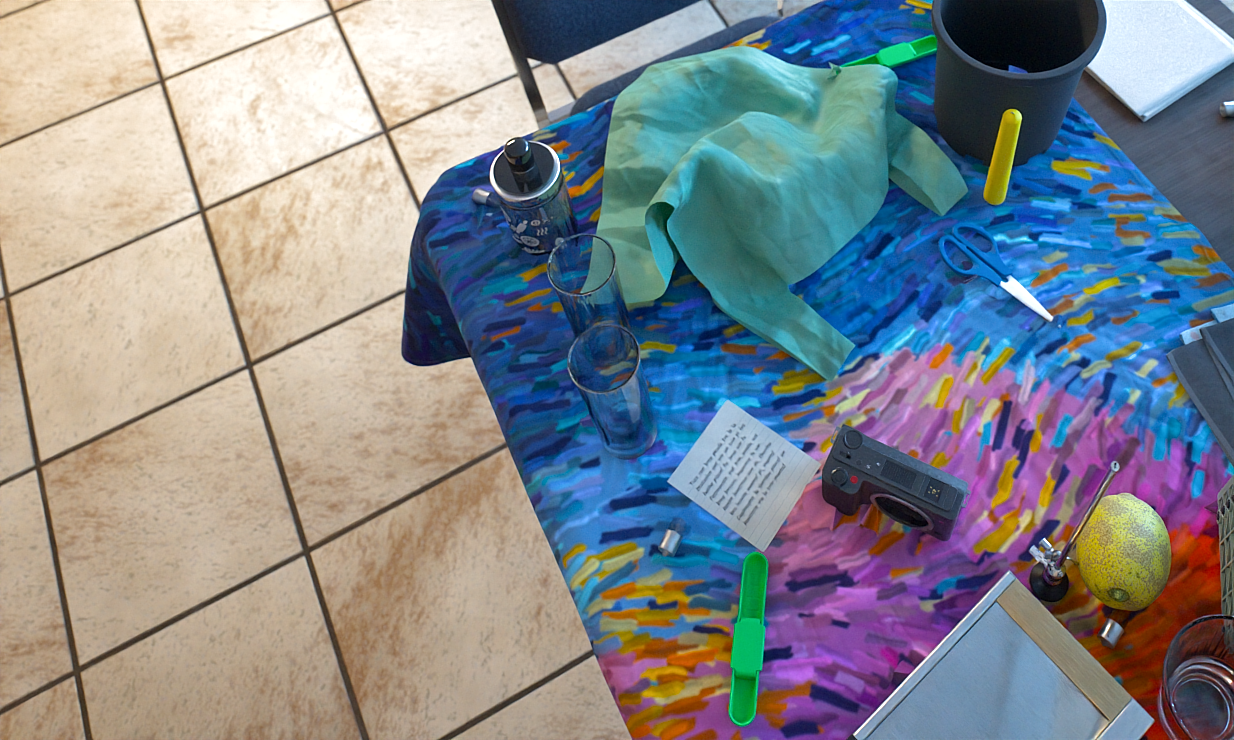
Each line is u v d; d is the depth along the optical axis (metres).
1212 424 1.075
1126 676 0.958
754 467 1.066
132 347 1.973
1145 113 1.272
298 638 1.695
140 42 2.369
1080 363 1.116
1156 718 0.939
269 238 2.090
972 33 1.272
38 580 1.752
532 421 1.096
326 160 2.184
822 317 1.151
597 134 1.290
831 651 0.975
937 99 1.237
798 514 1.041
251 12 2.407
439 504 1.802
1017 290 1.157
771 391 1.108
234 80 2.303
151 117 2.256
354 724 1.626
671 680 0.965
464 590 1.727
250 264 2.060
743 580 0.998
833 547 1.023
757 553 1.010
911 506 0.984
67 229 2.114
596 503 1.051
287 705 1.643
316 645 1.688
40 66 2.340
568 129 1.294
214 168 2.182
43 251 2.089
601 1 1.597
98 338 1.985
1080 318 1.140
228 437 1.876
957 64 1.137
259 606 1.722
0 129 2.251
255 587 1.738
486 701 1.639
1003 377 1.110
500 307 1.168
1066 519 1.032
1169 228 1.199
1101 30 1.125
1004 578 0.964
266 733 1.622
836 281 1.174
